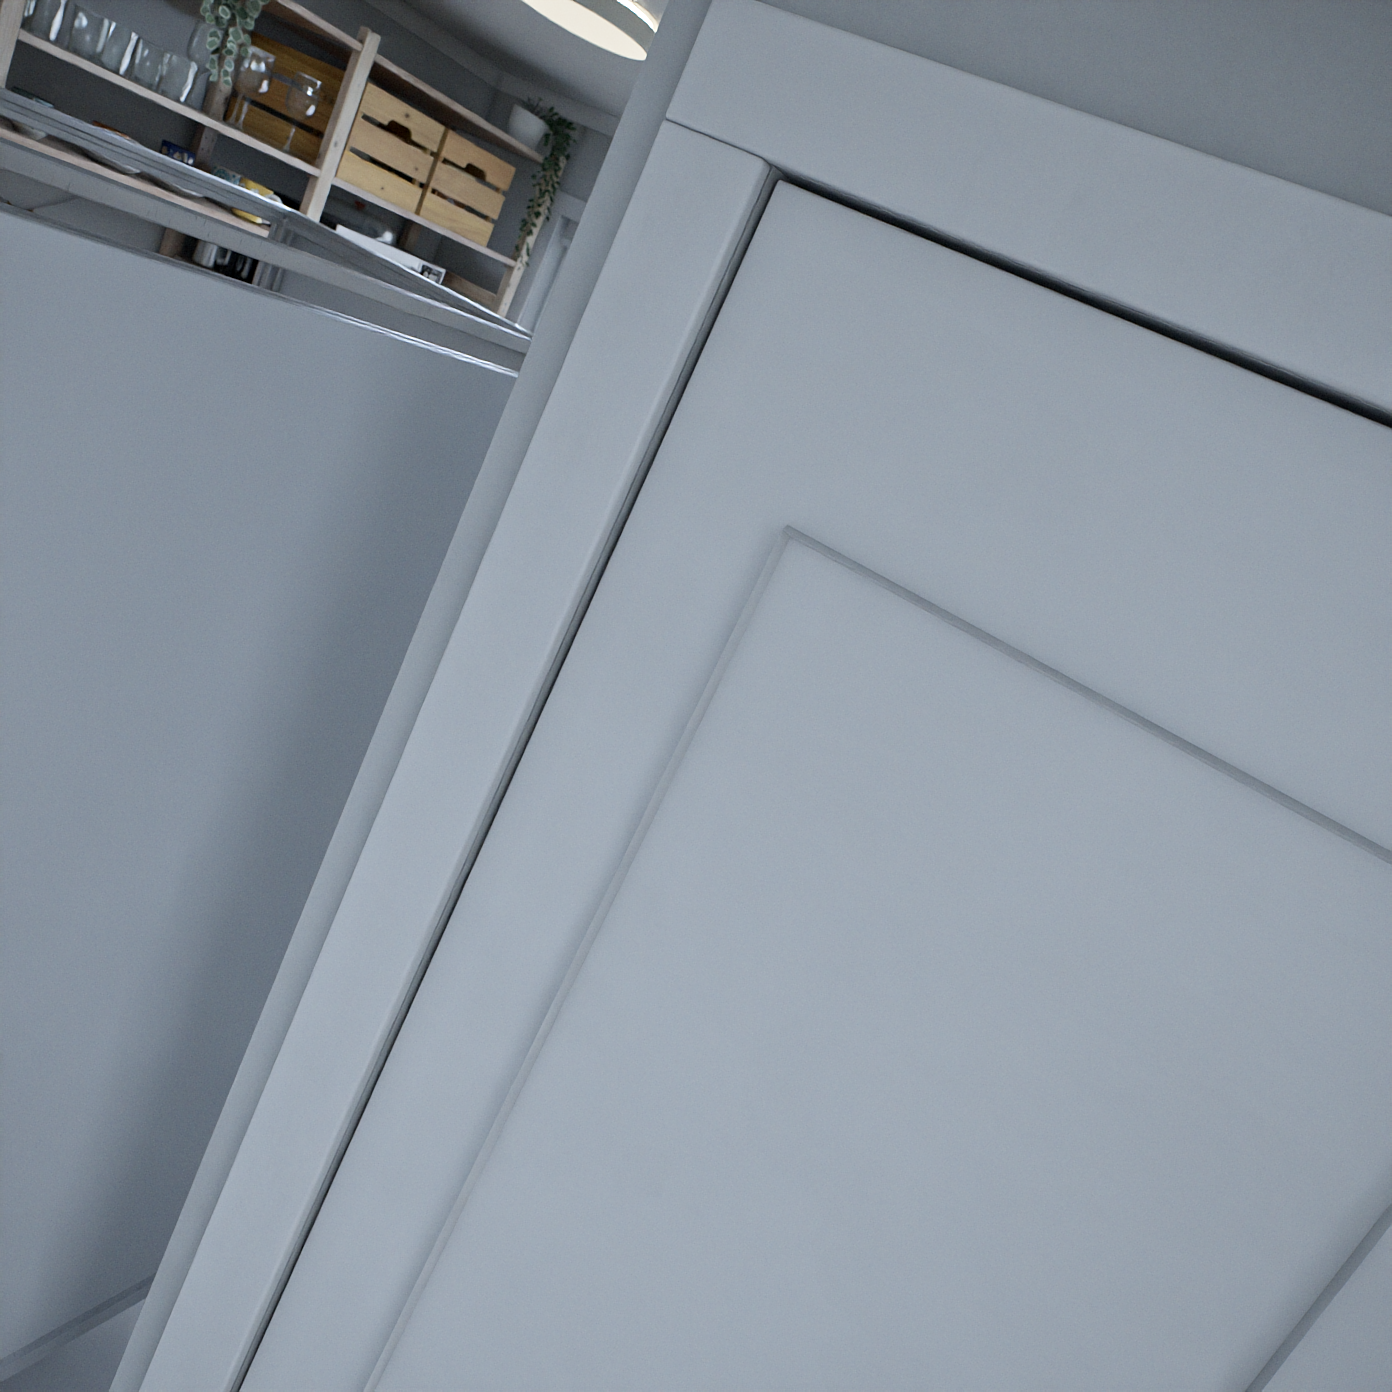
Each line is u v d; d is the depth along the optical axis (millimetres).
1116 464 537
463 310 1756
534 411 679
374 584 1019
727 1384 657
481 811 702
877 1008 604
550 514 663
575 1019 692
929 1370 601
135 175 2788
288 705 1009
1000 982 574
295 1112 782
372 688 1092
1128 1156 550
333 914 773
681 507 641
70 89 2956
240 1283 815
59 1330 1232
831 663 606
